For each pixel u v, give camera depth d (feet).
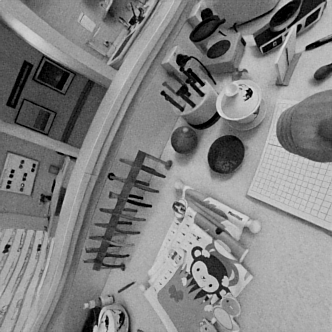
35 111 8.266
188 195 1.225
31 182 6.016
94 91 10.341
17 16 3.648
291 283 0.640
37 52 7.379
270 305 0.667
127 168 1.524
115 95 1.234
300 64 0.897
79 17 5.199
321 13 0.874
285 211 0.777
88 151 1.281
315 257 0.612
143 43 1.269
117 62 5.464
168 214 1.410
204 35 1.094
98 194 1.412
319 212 0.626
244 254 0.806
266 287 0.704
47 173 6.463
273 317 0.648
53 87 8.499
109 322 1.166
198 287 0.951
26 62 7.222
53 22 4.829
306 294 0.600
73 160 5.760
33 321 1.330
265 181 0.888
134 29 5.450
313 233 0.642
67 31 5.141
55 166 6.427
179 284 1.061
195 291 0.951
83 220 1.380
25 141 5.484
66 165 5.407
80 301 1.605
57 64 8.132
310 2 0.878
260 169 0.932
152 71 1.363
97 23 5.650
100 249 1.361
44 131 9.007
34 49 7.269
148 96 1.426
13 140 5.179
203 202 1.108
